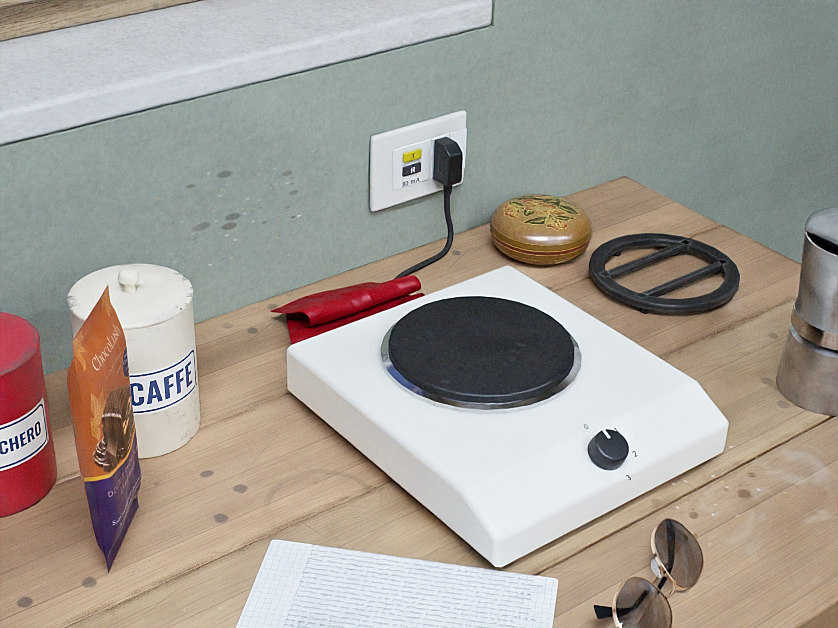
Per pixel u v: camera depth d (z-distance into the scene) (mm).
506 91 1422
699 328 1312
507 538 990
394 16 1301
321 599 982
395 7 1323
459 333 1158
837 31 1737
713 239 1467
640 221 1498
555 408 1089
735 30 1610
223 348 1261
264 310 1320
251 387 1209
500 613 975
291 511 1066
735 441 1159
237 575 1003
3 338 1024
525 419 1076
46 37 1230
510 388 1089
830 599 998
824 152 1839
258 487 1090
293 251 1337
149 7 1291
